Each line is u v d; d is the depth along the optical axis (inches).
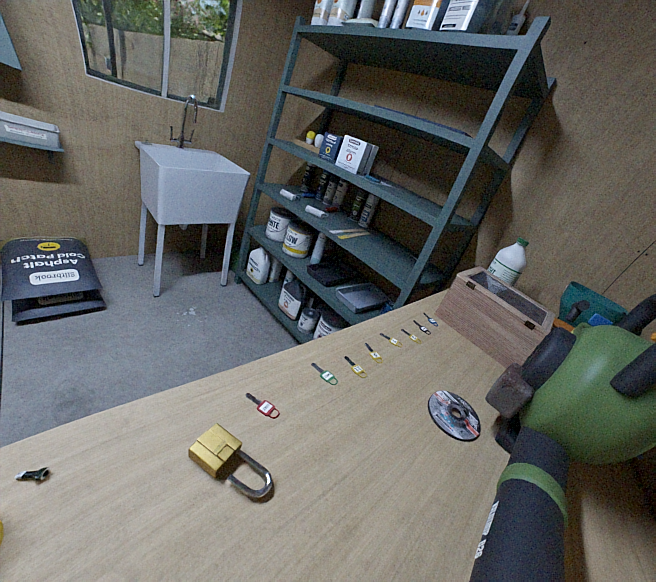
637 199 38.13
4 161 54.55
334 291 65.18
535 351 20.49
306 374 19.95
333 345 23.49
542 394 16.66
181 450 12.82
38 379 44.26
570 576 13.40
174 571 9.31
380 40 45.61
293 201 68.89
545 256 47.38
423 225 63.31
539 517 11.68
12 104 51.61
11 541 9.03
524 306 30.22
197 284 82.17
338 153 58.30
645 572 15.06
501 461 18.05
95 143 61.73
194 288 80.19
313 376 20.00
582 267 43.64
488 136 36.33
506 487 13.53
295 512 12.13
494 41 33.46
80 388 45.42
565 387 15.35
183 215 64.16
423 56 45.56
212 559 9.84
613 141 38.92
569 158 42.59
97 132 60.87
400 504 13.82
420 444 17.60
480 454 18.11
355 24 48.25
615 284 40.96
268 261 81.43
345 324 67.71
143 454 12.03
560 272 46.04
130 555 9.32
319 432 16.34
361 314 60.74
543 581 9.78
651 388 13.43
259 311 81.47
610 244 40.72
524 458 14.93
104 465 11.15
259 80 78.26
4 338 48.20
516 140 46.09
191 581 9.25
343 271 74.88
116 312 62.56
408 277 48.48
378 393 20.49
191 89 141.91
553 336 17.97
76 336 53.43
